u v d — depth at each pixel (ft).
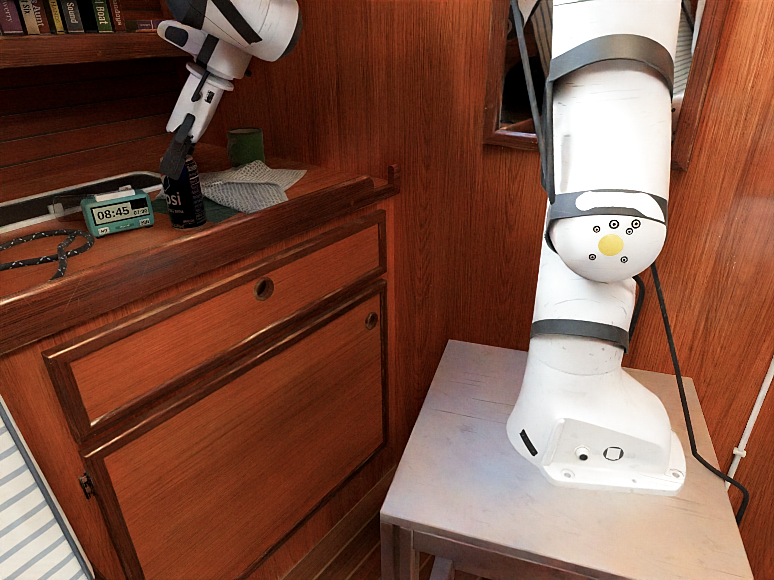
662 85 1.561
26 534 1.693
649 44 1.485
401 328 4.387
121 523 2.703
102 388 2.441
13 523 1.667
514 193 3.301
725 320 2.817
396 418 4.876
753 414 2.876
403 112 3.586
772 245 2.561
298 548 4.192
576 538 1.907
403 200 3.869
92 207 2.822
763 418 2.883
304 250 3.221
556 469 2.155
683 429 2.399
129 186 3.569
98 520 2.666
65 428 2.397
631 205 1.490
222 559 3.437
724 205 2.623
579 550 1.864
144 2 4.630
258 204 3.354
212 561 3.365
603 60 1.493
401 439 4.947
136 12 4.580
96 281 2.265
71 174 4.148
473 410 2.533
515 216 3.356
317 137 4.169
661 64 1.498
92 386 2.399
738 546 1.870
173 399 2.800
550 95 1.618
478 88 3.190
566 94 1.639
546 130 1.622
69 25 3.440
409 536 2.031
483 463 2.232
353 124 3.894
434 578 3.626
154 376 2.646
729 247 2.678
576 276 1.991
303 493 3.963
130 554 2.803
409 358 4.464
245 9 2.187
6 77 3.820
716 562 1.817
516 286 3.545
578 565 1.822
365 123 3.822
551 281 2.027
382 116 3.706
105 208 2.861
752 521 3.138
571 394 2.058
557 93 1.682
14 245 2.827
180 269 2.577
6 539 1.647
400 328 4.395
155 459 2.791
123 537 2.737
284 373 3.420
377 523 4.558
